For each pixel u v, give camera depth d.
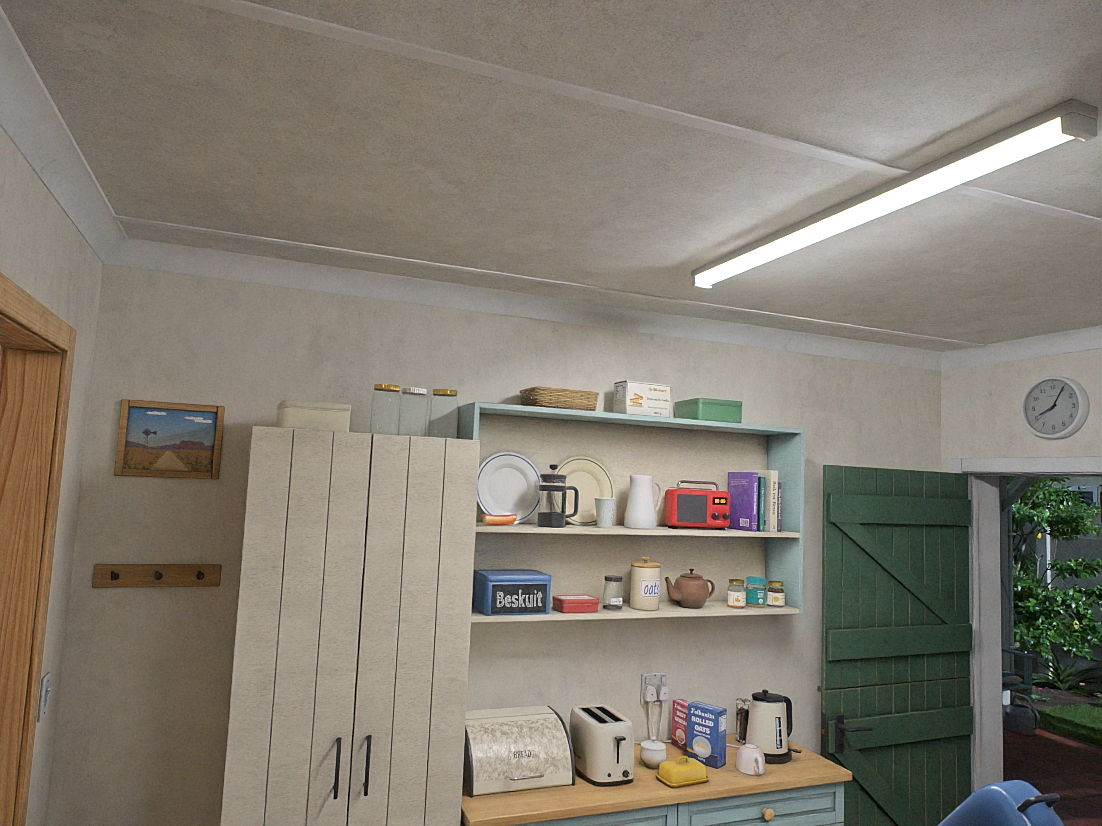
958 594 3.356
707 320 3.071
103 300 2.335
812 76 1.245
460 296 2.741
